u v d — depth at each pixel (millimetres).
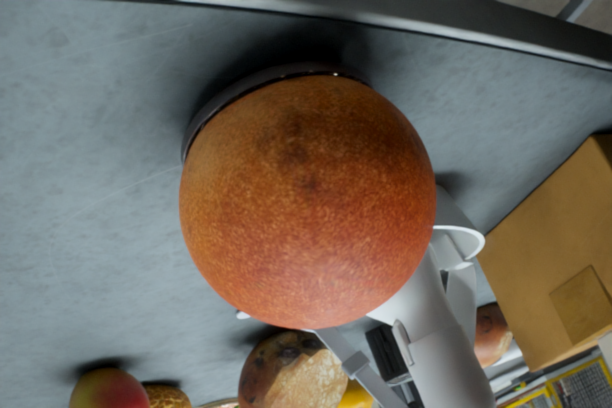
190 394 570
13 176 202
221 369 524
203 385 555
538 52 256
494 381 2606
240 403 451
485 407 287
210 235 177
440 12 226
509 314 429
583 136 354
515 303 424
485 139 309
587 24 1681
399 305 314
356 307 189
